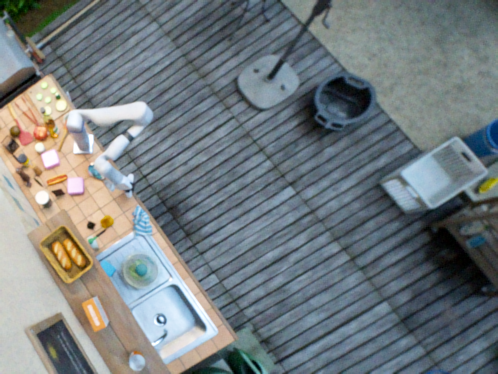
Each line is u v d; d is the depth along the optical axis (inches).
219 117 108.66
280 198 102.76
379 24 103.07
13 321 31.51
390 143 98.83
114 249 74.71
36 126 81.49
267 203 103.28
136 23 117.44
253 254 102.44
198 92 110.79
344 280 97.27
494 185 91.67
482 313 90.15
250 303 101.12
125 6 118.81
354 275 96.94
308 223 100.58
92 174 76.87
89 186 77.43
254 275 101.97
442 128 96.93
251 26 109.99
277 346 98.95
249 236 103.94
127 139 58.82
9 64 79.47
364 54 102.98
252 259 102.35
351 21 104.68
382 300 96.48
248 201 104.33
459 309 91.31
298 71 105.79
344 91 100.22
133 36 117.06
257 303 100.79
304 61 105.76
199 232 105.99
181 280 71.33
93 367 45.18
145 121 57.05
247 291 101.62
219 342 68.84
